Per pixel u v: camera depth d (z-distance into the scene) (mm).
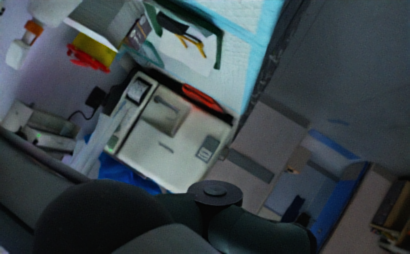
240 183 5334
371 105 3449
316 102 4393
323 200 8371
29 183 63
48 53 1174
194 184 112
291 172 7493
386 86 2890
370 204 5218
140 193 59
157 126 1753
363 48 2578
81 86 1532
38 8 697
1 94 1052
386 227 4730
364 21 2254
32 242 56
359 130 4371
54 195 61
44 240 53
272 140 5376
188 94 1729
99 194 56
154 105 1769
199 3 719
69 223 53
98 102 1701
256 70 919
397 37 2174
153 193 1854
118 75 1837
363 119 3939
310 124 5368
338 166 7205
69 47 1153
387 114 3397
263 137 5386
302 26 2847
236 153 5357
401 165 4589
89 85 1598
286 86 4512
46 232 54
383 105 3269
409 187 4769
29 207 60
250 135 5397
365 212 5210
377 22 2171
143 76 1772
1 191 63
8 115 1126
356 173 5606
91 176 2322
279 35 1104
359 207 5222
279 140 5372
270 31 661
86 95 1625
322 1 2345
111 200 55
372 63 2695
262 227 95
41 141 1185
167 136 1702
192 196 105
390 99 3060
